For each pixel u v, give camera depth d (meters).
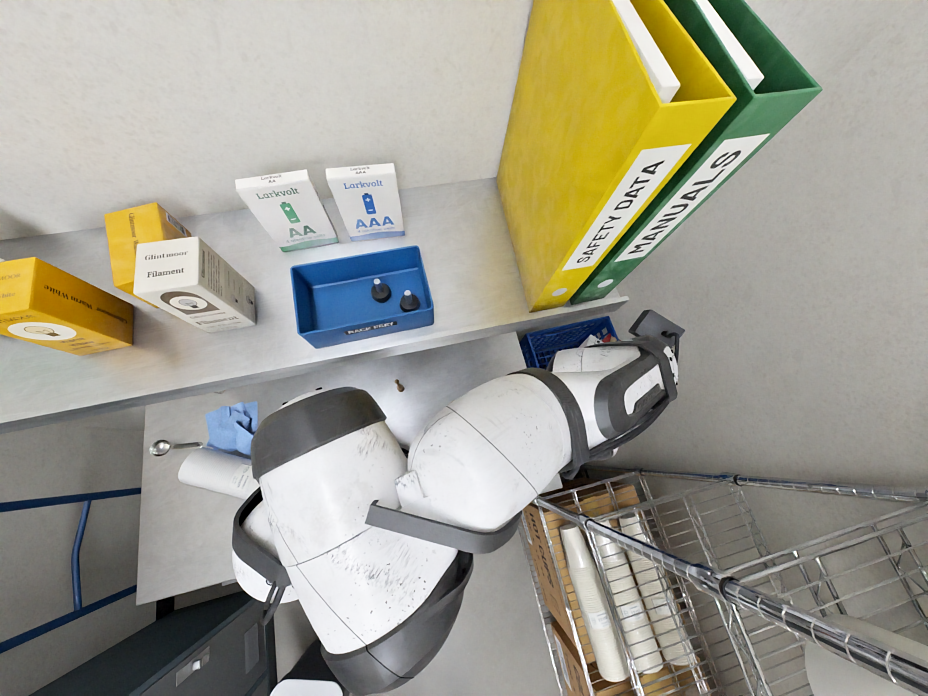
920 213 0.461
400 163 0.482
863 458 0.578
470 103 0.422
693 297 0.853
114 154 0.381
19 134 0.342
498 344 1.012
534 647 1.522
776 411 0.706
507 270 0.493
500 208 0.528
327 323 0.442
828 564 0.667
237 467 0.774
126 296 0.435
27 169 0.374
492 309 0.471
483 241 0.506
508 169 0.475
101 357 0.409
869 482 0.576
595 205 0.271
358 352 0.419
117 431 1.372
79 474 1.195
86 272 0.441
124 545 1.304
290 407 0.226
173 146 0.388
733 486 0.799
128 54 0.304
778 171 0.615
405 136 0.444
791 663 0.791
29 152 0.359
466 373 0.976
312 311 0.445
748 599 0.347
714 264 0.777
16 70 0.296
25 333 0.340
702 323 0.842
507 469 0.213
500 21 0.347
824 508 0.654
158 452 0.840
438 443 0.219
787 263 0.631
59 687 0.943
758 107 0.210
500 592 1.579
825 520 0.656
